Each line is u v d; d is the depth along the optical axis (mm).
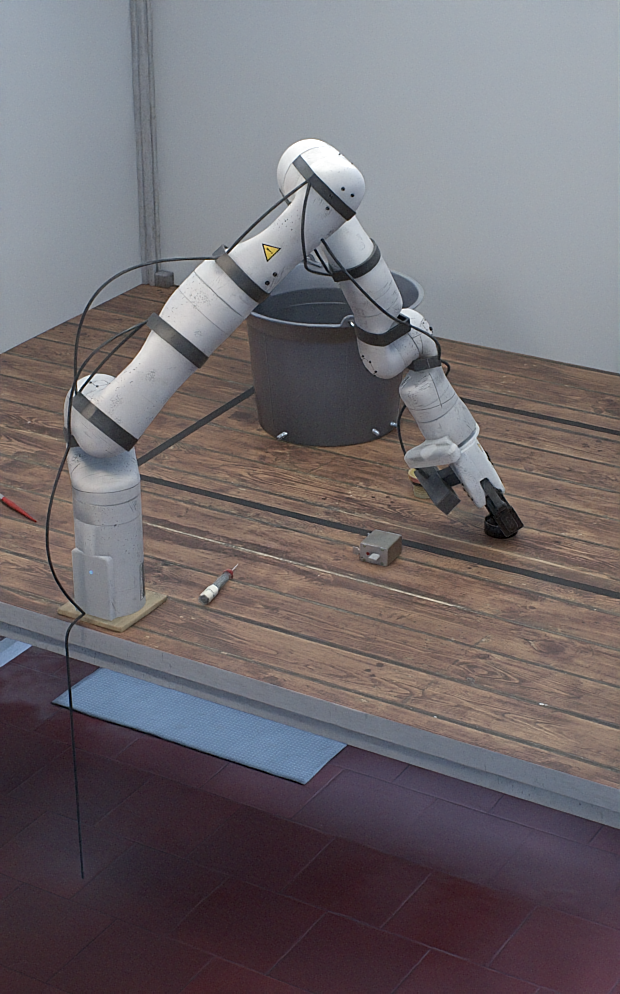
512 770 2457
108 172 3844
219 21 3728
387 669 2642
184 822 3683
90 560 2722
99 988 3258
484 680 2615
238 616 2774
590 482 3163
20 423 3388
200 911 3442
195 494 3131
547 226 3539
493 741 2482
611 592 2831
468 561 2920
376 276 2716
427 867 3554
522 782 2456
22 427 3372
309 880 3521
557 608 2790
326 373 3220
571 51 3389
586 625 2746
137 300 3936
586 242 3512
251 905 3457
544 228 3544
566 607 2793
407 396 2858
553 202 3515
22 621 2808
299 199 2565
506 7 3419
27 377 3575
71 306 3838
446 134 3573
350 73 3626
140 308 3895
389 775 3821
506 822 3678
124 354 3674
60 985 3265
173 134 3881
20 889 3500
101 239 3873
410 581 2865
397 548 2927
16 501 3111
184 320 2598
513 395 3487
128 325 3810
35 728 3978
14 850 3605
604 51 3358
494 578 2872
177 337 2597
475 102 3519
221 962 3318
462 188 3598
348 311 3442
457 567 2903
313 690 2594
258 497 3120
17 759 3876
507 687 2599
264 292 2608
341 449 3283
